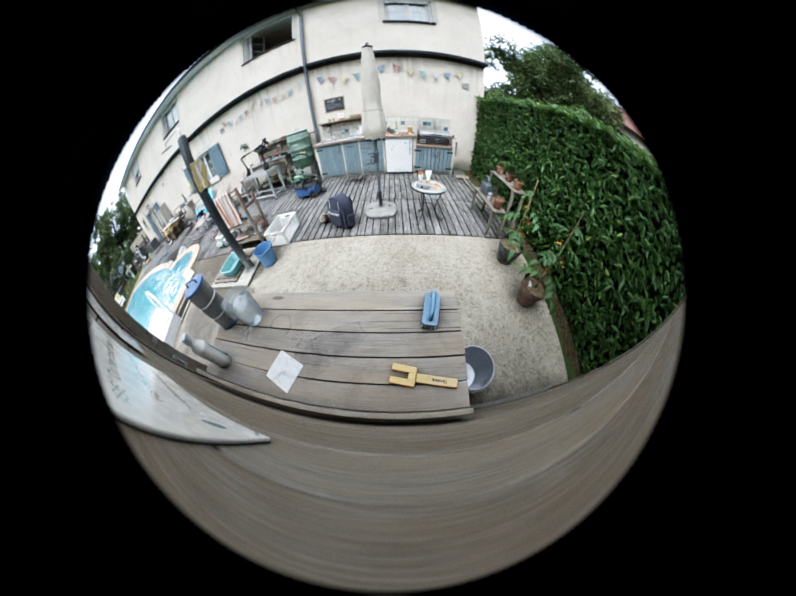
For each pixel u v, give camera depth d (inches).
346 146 118.86
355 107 103.59
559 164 44.88
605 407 2.71
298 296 31.56
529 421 7.66
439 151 120.37
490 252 80.09
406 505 2.06
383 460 5.36
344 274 76.12
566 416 5.11
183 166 95.24
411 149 120.26
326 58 52.53
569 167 38.96
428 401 21.02
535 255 79.08
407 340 26.09
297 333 27.38
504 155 87.09
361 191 121.63
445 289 69.22
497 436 6.66
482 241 84.75
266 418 9.86
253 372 23.42
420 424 18.94
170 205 131.74
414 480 3.35
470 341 56.86
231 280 76.50
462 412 17.37
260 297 31.98
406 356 24.76
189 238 131.56
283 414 15.21
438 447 6.85
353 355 25.18
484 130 98.81
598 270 37.33
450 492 2.35
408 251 81.87
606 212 27.43
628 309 21.89
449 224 92.81
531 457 2.82
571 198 44.77
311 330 27.74
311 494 2.15
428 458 5.40
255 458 2.96
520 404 21.99
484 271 73.48
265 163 110.24
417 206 104.42
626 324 22.19
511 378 47.86
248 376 22.97
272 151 126.08
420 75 74.79
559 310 59.64
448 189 119.43
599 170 23.54
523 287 57.12
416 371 22.73
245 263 76.88
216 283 77.88
